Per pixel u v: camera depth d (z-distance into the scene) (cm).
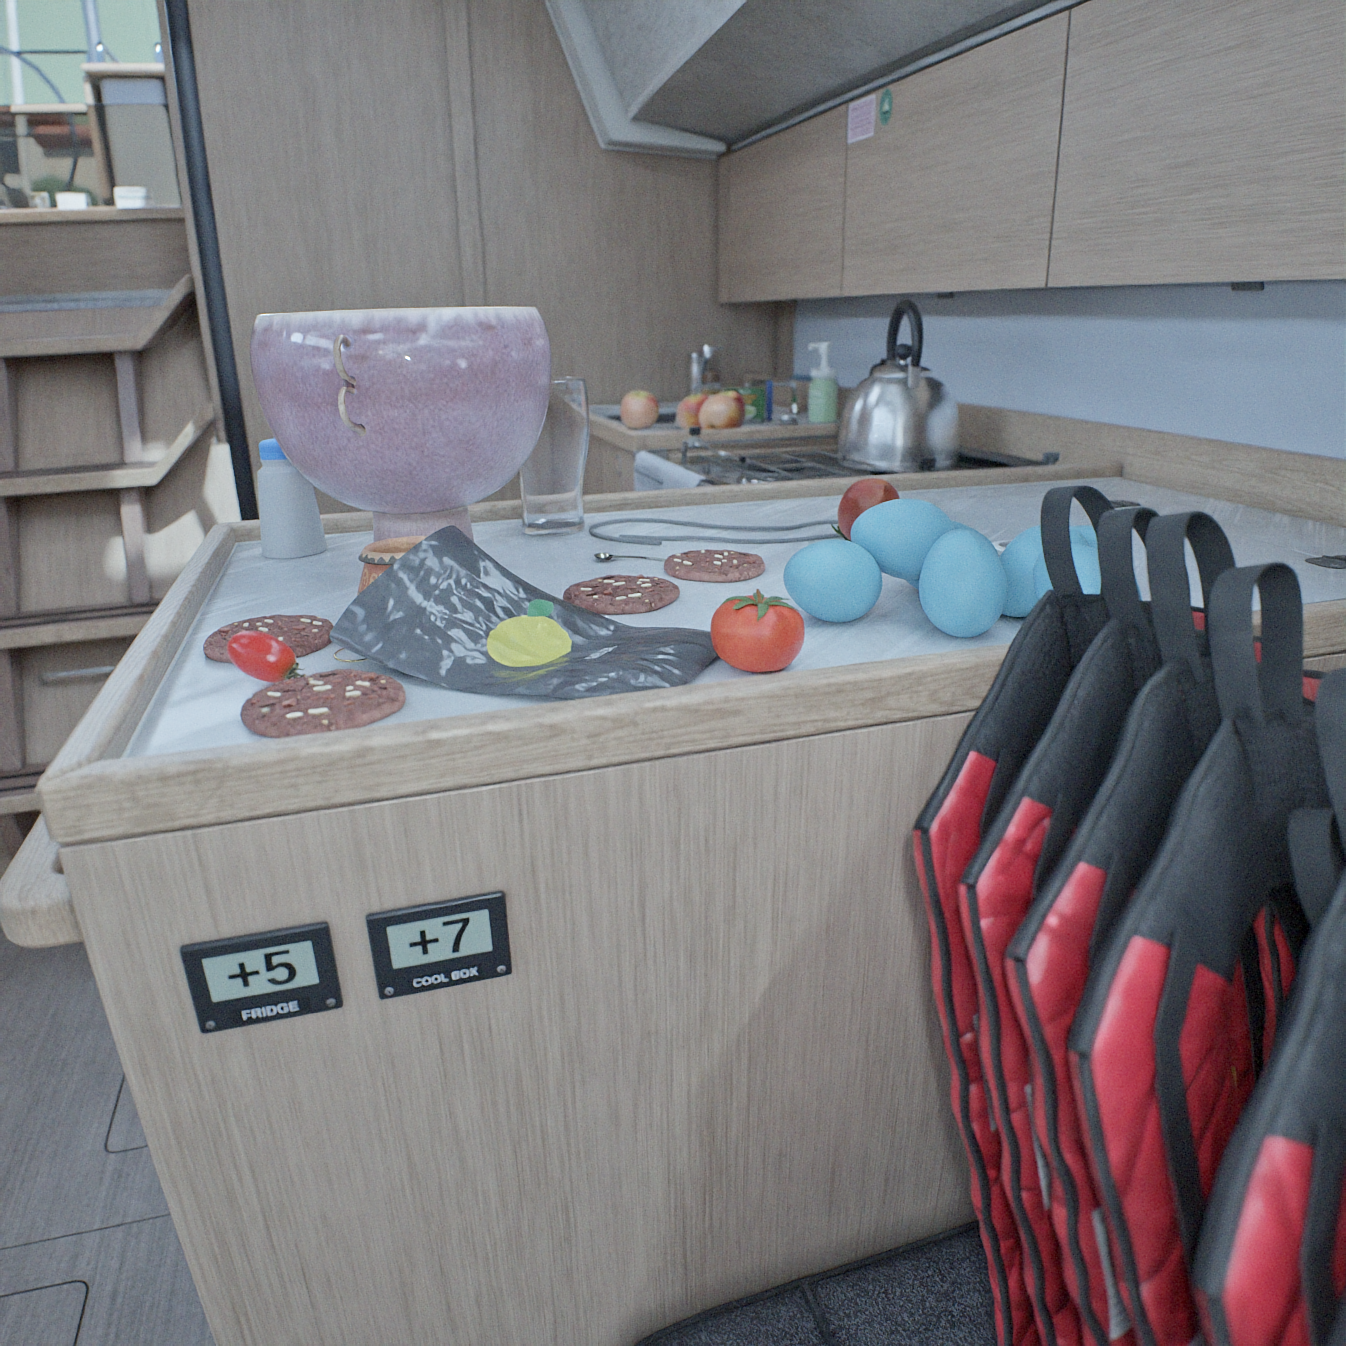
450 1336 60.5
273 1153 51.5
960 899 38.3
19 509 198.0
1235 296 117.5
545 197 221.0
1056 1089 34.3
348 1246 55.3
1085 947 35.1
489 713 48.2
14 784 177.5
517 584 65.9
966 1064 43.3
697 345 244.0
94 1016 159.8
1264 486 106.3
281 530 88.8
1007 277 133.5
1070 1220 35.2
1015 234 130.5
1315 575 79.1
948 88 140.0
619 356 239.0
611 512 107.2
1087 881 36.1
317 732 50.0
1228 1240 24.7
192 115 161.9
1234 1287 24.0
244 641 56.7
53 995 164.9
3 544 190.1
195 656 63.3
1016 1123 39.3
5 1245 117.5
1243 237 96.2
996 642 63.5
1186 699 43.1
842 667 53.7
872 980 60.9
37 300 209.9
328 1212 54.0
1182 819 35.9
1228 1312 23.8
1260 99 91.7
